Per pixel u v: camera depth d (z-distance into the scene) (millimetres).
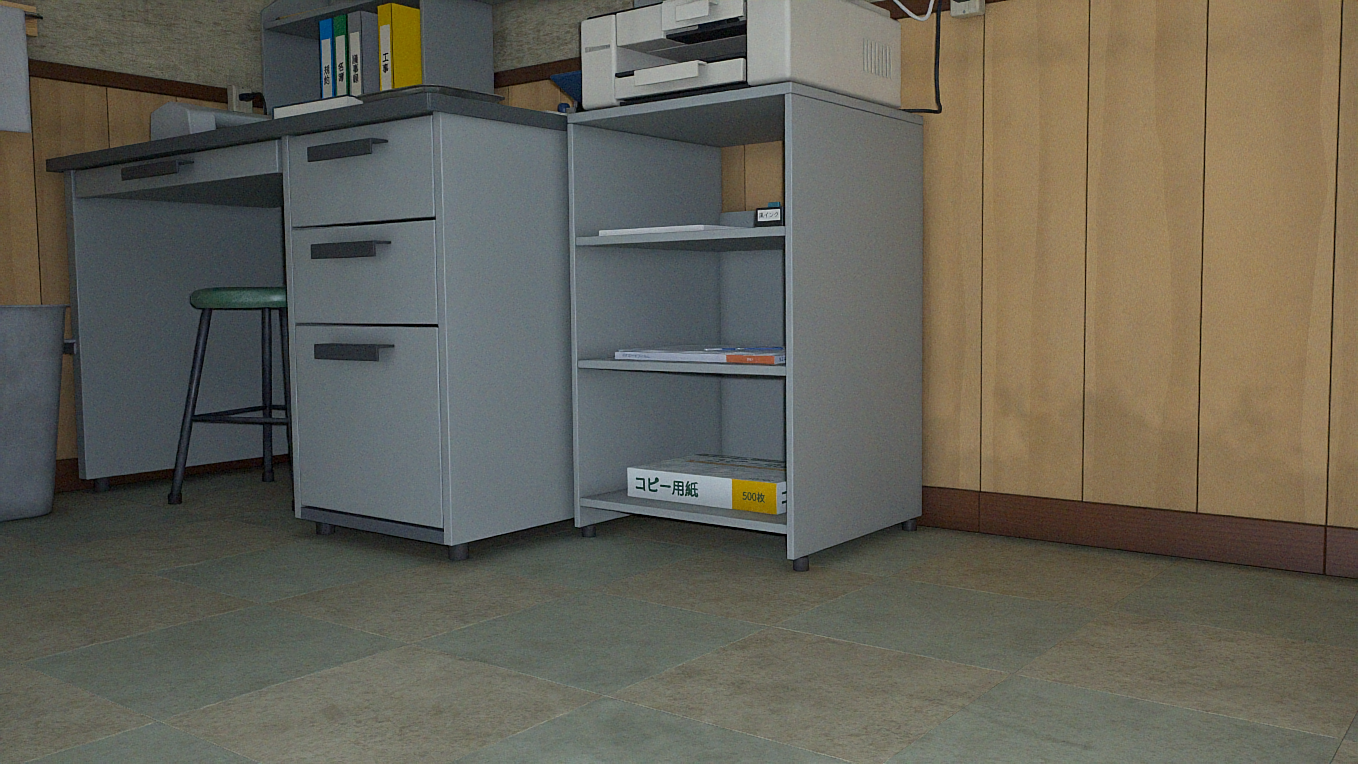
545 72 2476
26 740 1067
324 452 1922
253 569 1736
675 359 1828
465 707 1138
